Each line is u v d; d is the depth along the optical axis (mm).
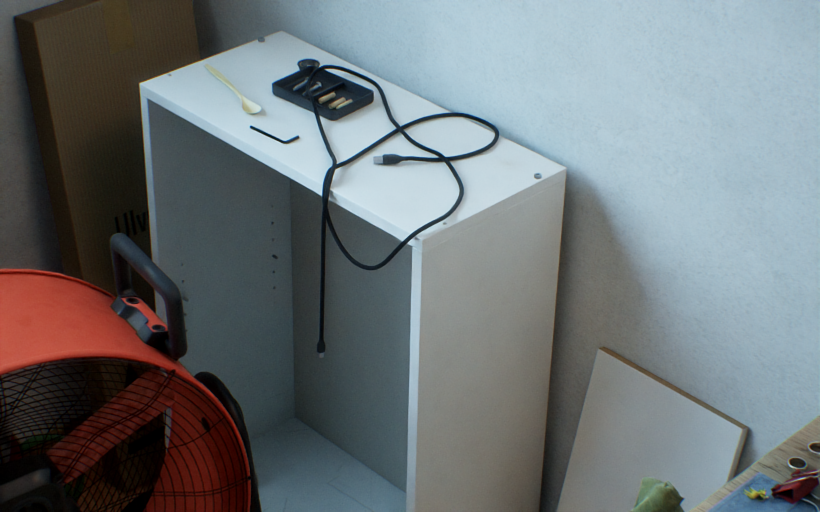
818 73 1987
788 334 2171
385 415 2844
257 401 2966
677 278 2279
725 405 2301
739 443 2283
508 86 2381
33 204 2802
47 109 2650
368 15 2547
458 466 2420
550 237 2352
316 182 2266
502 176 2287
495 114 2422
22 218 2797
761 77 2050
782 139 2062
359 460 2955
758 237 2148
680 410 2339
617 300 2380
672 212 2240
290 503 2856
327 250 2790
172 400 2379
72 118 2676
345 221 2723
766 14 2010
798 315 2147
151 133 2534
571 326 2472
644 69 2183
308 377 2976
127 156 2771
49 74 2625
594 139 2296
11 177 2746
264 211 2782
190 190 2640
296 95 2439
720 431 2298
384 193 2242
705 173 2173
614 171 2291
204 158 2634
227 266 2771
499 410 2439
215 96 2470
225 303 2804
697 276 2250
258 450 2974
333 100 2460
